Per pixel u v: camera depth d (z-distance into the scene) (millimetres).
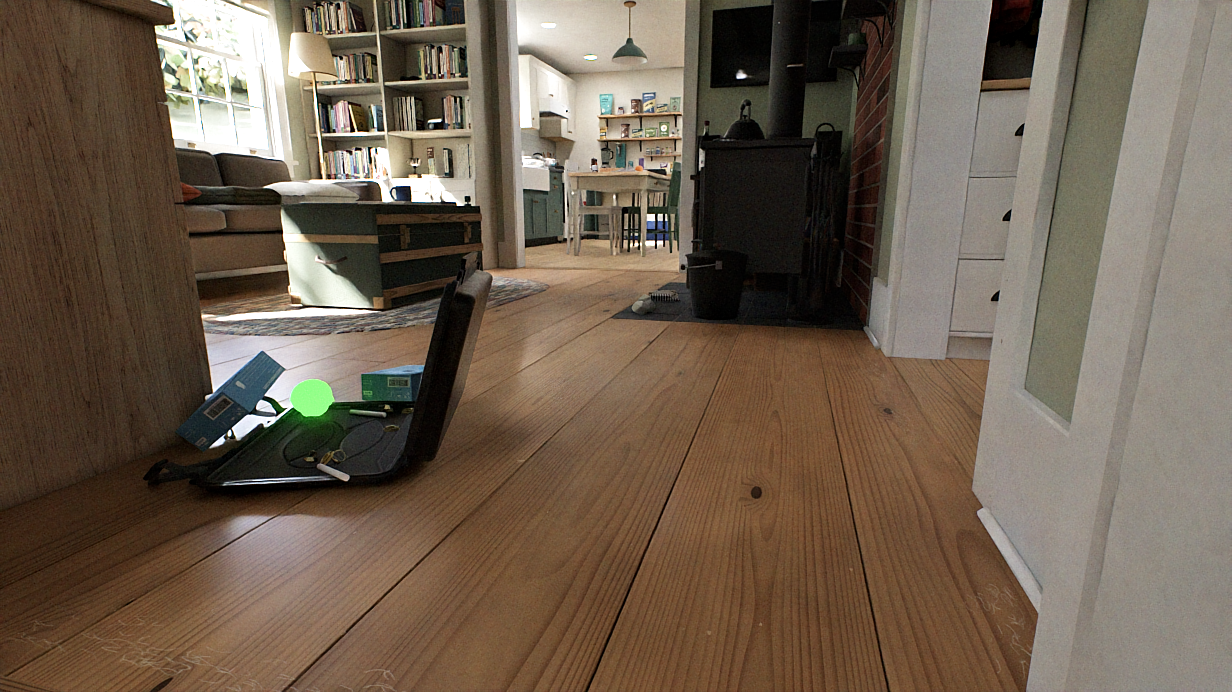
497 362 1729
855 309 2579
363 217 2482
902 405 1352
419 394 901
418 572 729
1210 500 132
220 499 914
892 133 2064
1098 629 171
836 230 3908
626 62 6093
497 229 4525
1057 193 754
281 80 4209
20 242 883
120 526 839
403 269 2659
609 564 744
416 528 829
